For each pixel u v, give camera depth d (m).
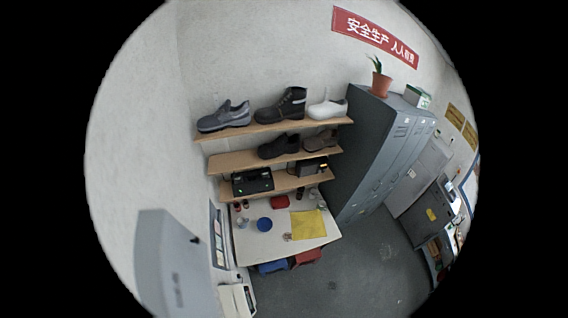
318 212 1.266
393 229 1.814
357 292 1.213
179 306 0.130
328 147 1.010
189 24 0.360
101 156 0.112
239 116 0.656
